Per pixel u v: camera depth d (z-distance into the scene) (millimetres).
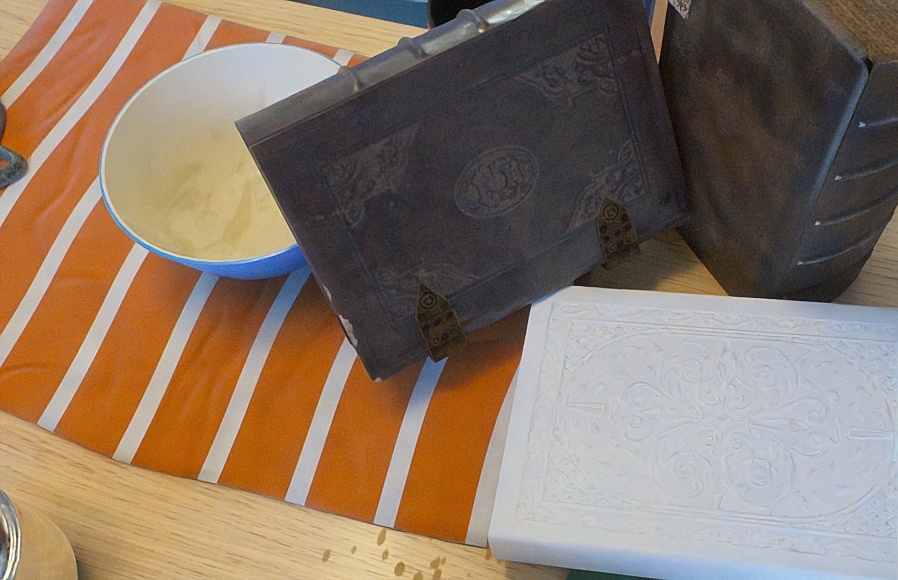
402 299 461
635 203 489
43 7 652
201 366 519
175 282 545
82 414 508
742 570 409
